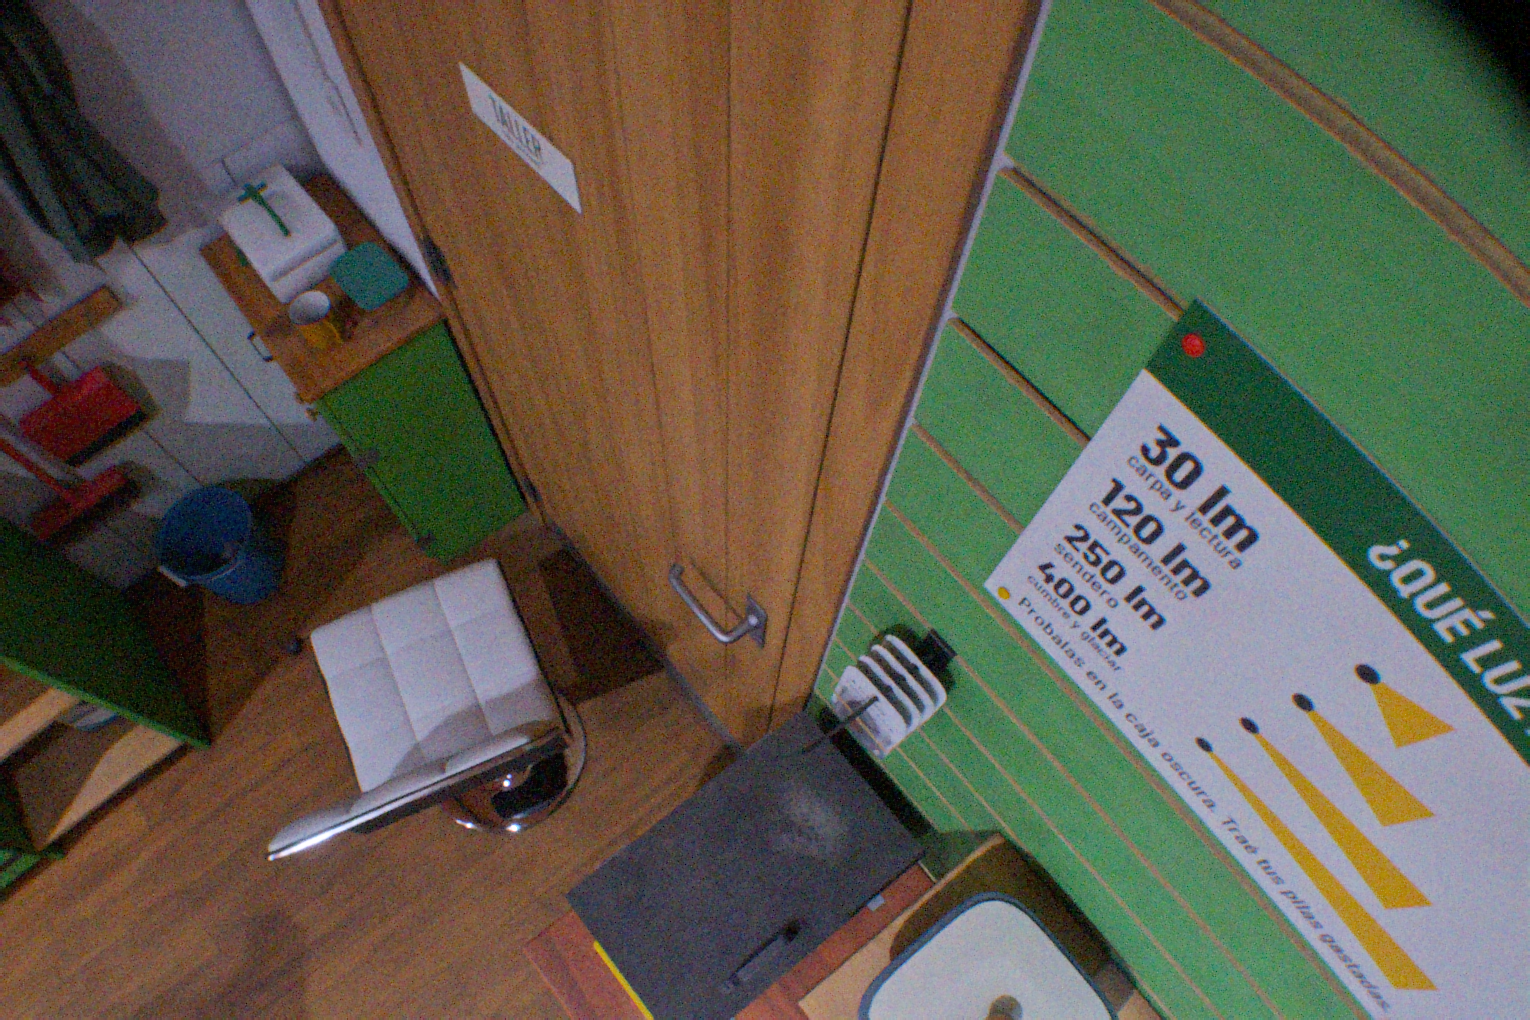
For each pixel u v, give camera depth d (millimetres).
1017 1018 743
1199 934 652
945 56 348
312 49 1191
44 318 1593
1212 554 396
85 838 2137
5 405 1672
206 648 2295
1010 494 506
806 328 616
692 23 487
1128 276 341
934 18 338
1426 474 282
